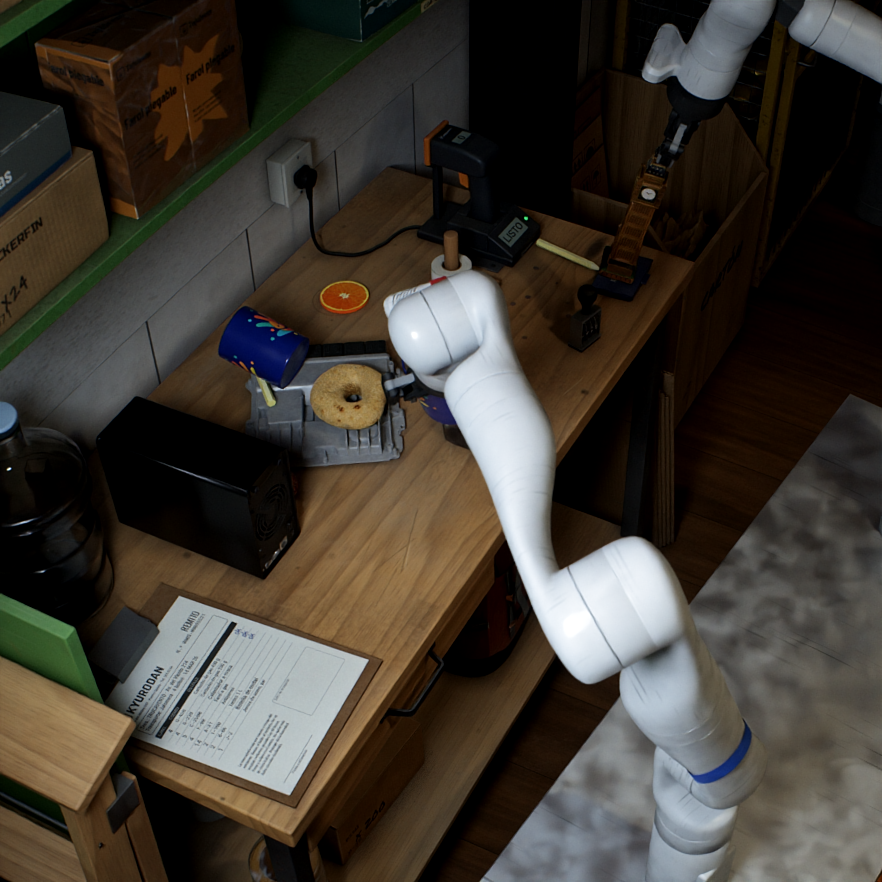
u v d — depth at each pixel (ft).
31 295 4.223
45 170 4.087
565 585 3.520
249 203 6.681
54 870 5.258
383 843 7.514
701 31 5.152
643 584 3.482
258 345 6.105
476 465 6.341
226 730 5.318
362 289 7.002
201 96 4.615
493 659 8.118
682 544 9.985
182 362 6.581
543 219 7.546
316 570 5.872
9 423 4.844
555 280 7.222
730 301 10.725
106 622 5.589
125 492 5.700
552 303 7.103
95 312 5.869
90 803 4.688
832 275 12.122
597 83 10.066
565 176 8.754
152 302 6.247
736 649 6.394
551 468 3.757
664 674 3.931
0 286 4.065
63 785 4.558
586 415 6.657
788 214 11.648
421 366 3.922
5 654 4.785
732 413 10.879
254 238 6.855
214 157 4.837
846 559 6.804
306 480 6.181
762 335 11.505
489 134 8.614
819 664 6.391
